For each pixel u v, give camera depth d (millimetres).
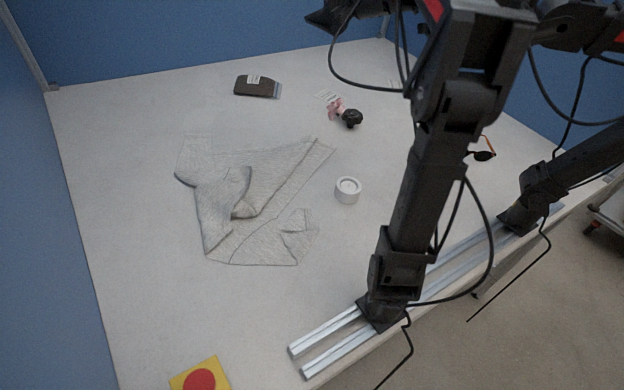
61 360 325
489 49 357
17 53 801
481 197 855
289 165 822
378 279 519
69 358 346
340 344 544
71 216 636
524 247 1227
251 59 1211
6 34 767
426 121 388
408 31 1381
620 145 574
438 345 1341
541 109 1066
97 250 628
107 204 703
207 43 1105
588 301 1566
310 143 884
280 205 755
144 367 506
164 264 626
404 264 486
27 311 295
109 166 776
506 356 1343
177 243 660
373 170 876
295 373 526
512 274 1619
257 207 725
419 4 436
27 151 514
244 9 1097
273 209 743
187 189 757
